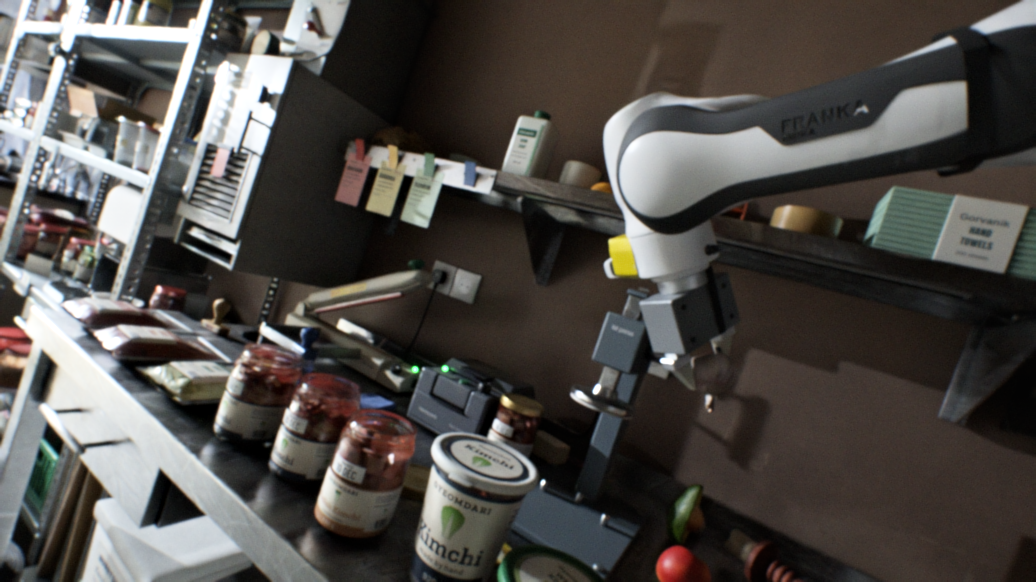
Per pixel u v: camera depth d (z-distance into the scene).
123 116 1.877
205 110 2.034
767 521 0.886
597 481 0.788
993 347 0.728
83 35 1.610
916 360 0.816
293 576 0.452
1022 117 0.219
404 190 1.425
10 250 1.681
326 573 0.440
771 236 0.722
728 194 0.319
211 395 0.665
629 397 0.782
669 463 0.979
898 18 0.895
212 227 1.167
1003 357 0.688
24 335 1.823
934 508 0.780
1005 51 0.216
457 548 0.439
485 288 1.247
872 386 0.839
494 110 1.311
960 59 0.226
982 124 0.226
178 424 0.610
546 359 1.138
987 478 0.755
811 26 0.964
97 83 2.195
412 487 0.629
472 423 0.837
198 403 0.667
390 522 0.531
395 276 1.101
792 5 0.986
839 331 0.873
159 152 1.228
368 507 0.491
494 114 1.309
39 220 1.947
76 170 2.418
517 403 0.811
